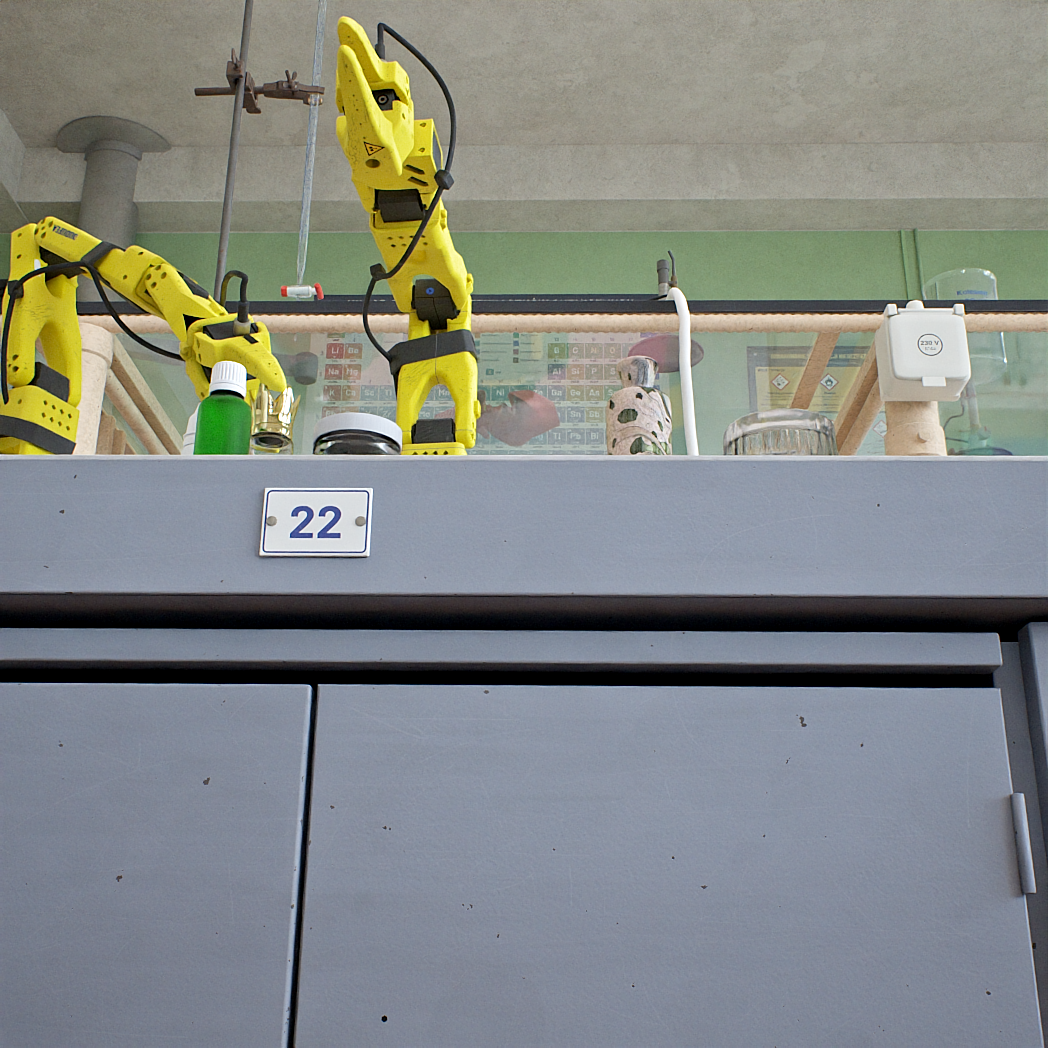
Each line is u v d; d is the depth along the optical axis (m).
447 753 0.685
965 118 5.035
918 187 5.101
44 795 0.683
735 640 0.704
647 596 0.690
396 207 0.929
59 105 5.026
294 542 0.701
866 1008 0.636
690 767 0.680
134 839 0.673
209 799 0.680
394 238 0.953
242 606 0.716
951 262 5.230
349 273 5.279
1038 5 4.467
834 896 0.655
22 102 5.012
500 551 0.699
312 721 0.704
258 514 0.710
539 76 4.837
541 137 5.175
